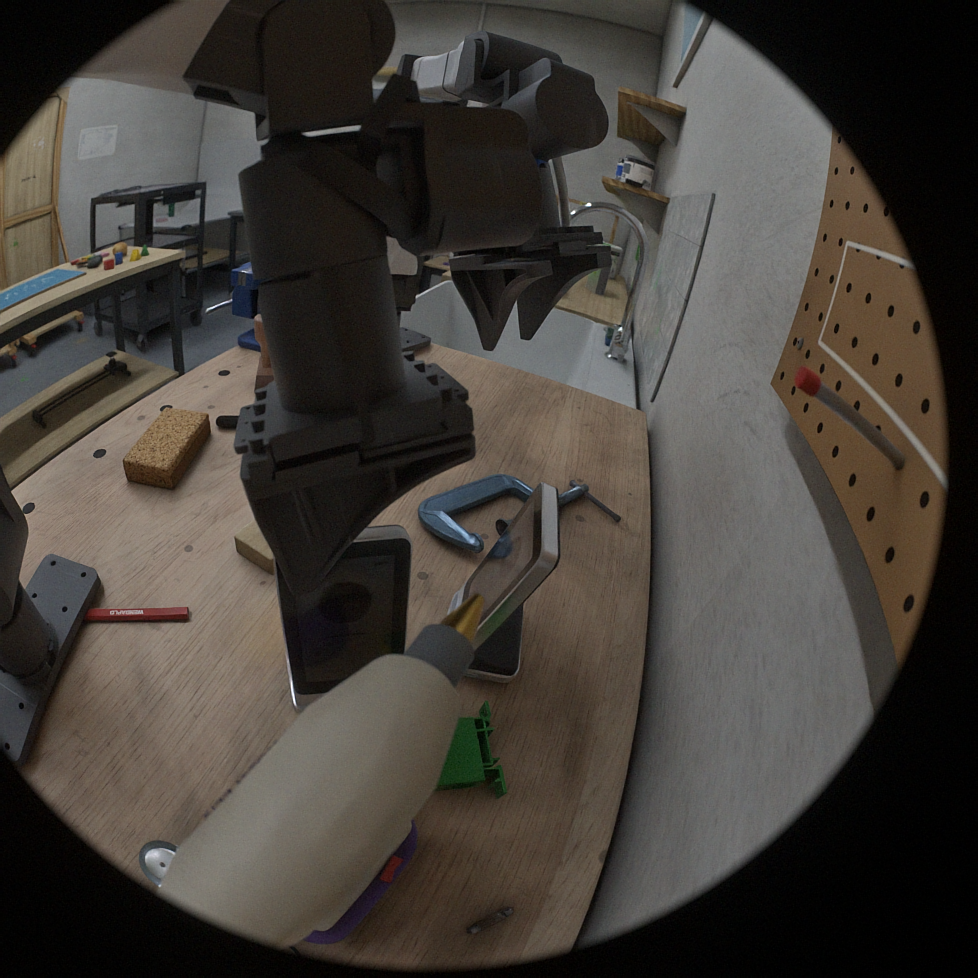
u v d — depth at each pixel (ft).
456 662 0.493
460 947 0.475
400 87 0.385
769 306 1.054
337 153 0.461
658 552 1.589
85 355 8.204
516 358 4.733
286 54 0.330
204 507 1.393
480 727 0.921
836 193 0.522
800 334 0.714
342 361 0.579
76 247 9.287
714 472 1.268
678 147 3.373
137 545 1.204
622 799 0.870
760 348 1.091
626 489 1.817
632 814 0.769
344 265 0.532
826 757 0.320
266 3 0.287
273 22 0.297
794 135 0.798
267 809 0.284
